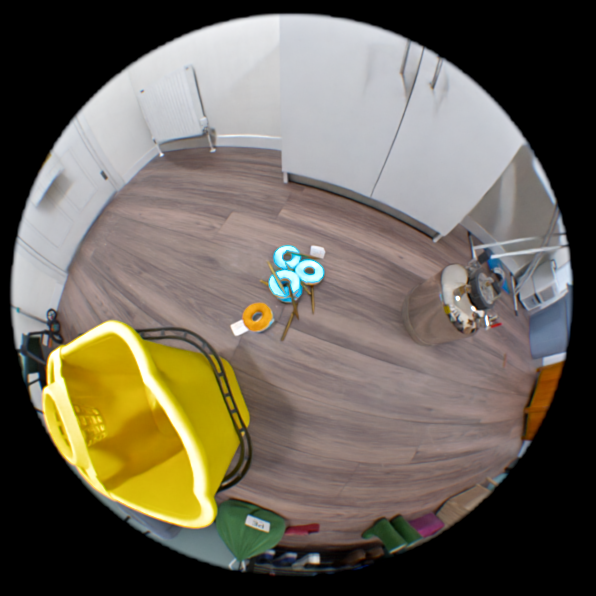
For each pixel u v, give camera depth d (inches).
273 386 20.67
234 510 10.82
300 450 17.75
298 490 15.21
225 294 24.39
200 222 28.67
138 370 15.08
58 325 20.46
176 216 29.47
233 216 28.93
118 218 30.94
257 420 19.13
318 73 9.96
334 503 13.92
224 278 25.15
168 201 31.23
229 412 12.55
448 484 11.38
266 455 17.39
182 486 6.18
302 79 11.34
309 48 6.17
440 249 27.95
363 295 24.57
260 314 23.58
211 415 9.04
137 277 25.21
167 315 23.21
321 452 17.60
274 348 22.21
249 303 24.03
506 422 13.37
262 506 13.71
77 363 7.08
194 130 30.81
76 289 24.26
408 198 23.11
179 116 25.59
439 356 21.47
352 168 23.16
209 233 27.79
